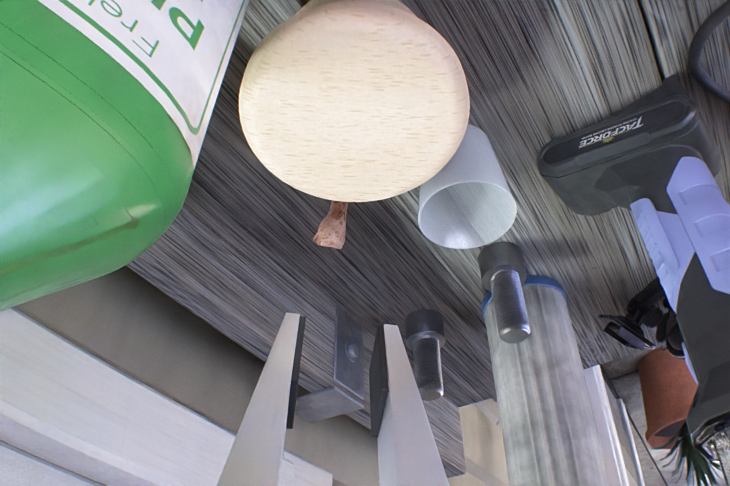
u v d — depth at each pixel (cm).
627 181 27.9
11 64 10.2
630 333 41.4
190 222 31.7
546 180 32.0
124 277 34.2
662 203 25.8
